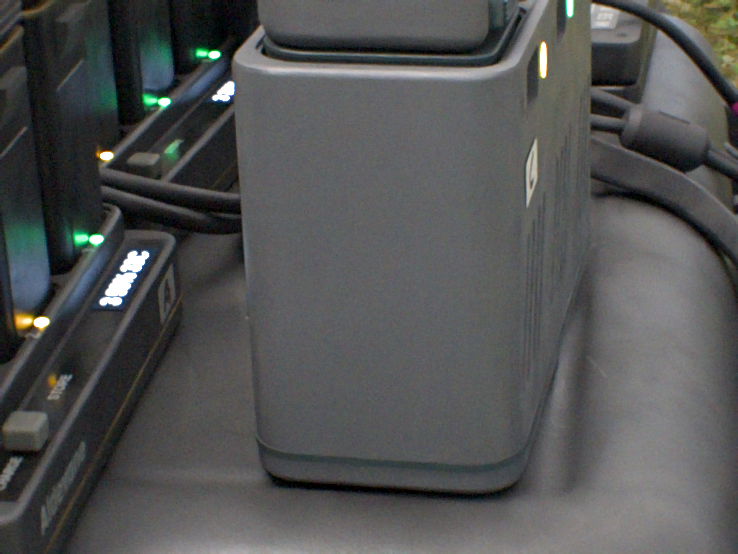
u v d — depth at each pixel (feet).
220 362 1.824
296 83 1.462
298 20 1.464
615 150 2.181
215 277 2.002
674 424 1.706
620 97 2.382
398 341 1.531
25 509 1.444
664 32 2.430
